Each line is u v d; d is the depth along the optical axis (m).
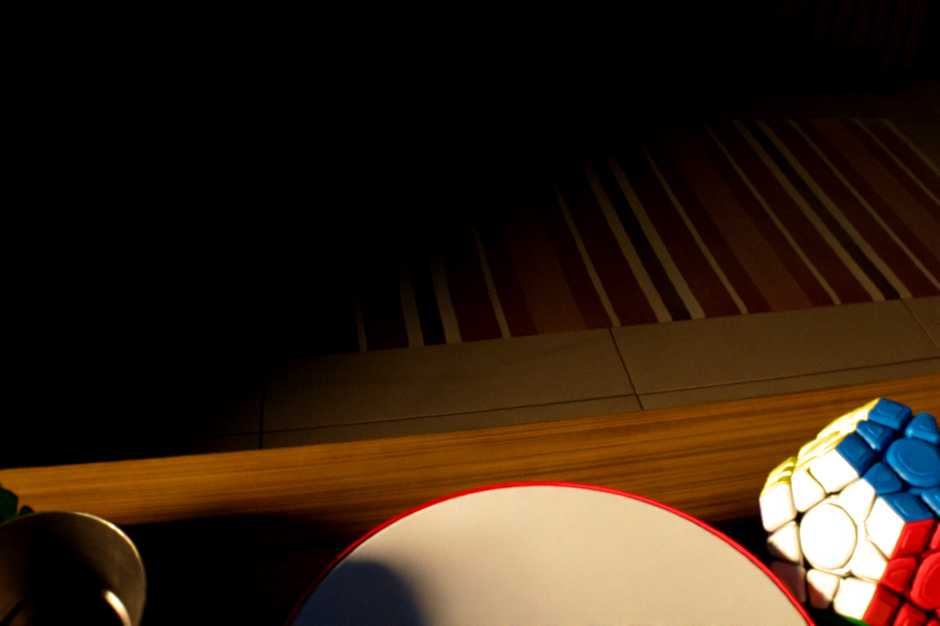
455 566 0.238
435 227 1.803
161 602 0.274
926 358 1.517
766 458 0.329
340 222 1.813
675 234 1.802
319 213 1.840
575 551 0.242
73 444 1.318
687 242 1.780
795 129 2.205
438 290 1.638
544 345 1.529
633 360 1.503
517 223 1.821
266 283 1.646
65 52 1.925
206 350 1.493
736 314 1.605
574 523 0.250
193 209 1.846
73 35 1.903
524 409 1.407
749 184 1.971
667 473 0.323
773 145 2.129
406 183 1.939
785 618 0.225
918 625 0.228
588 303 1.616
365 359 1.492
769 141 2.145
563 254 1.737
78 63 1.949
